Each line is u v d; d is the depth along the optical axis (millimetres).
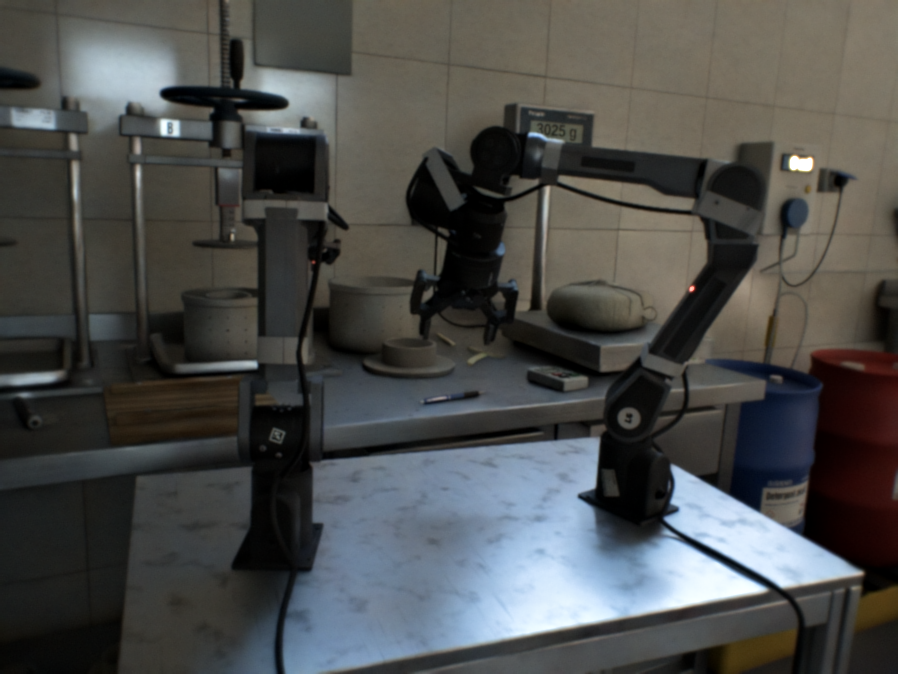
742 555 816
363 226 1837
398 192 1860
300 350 736
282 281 734
